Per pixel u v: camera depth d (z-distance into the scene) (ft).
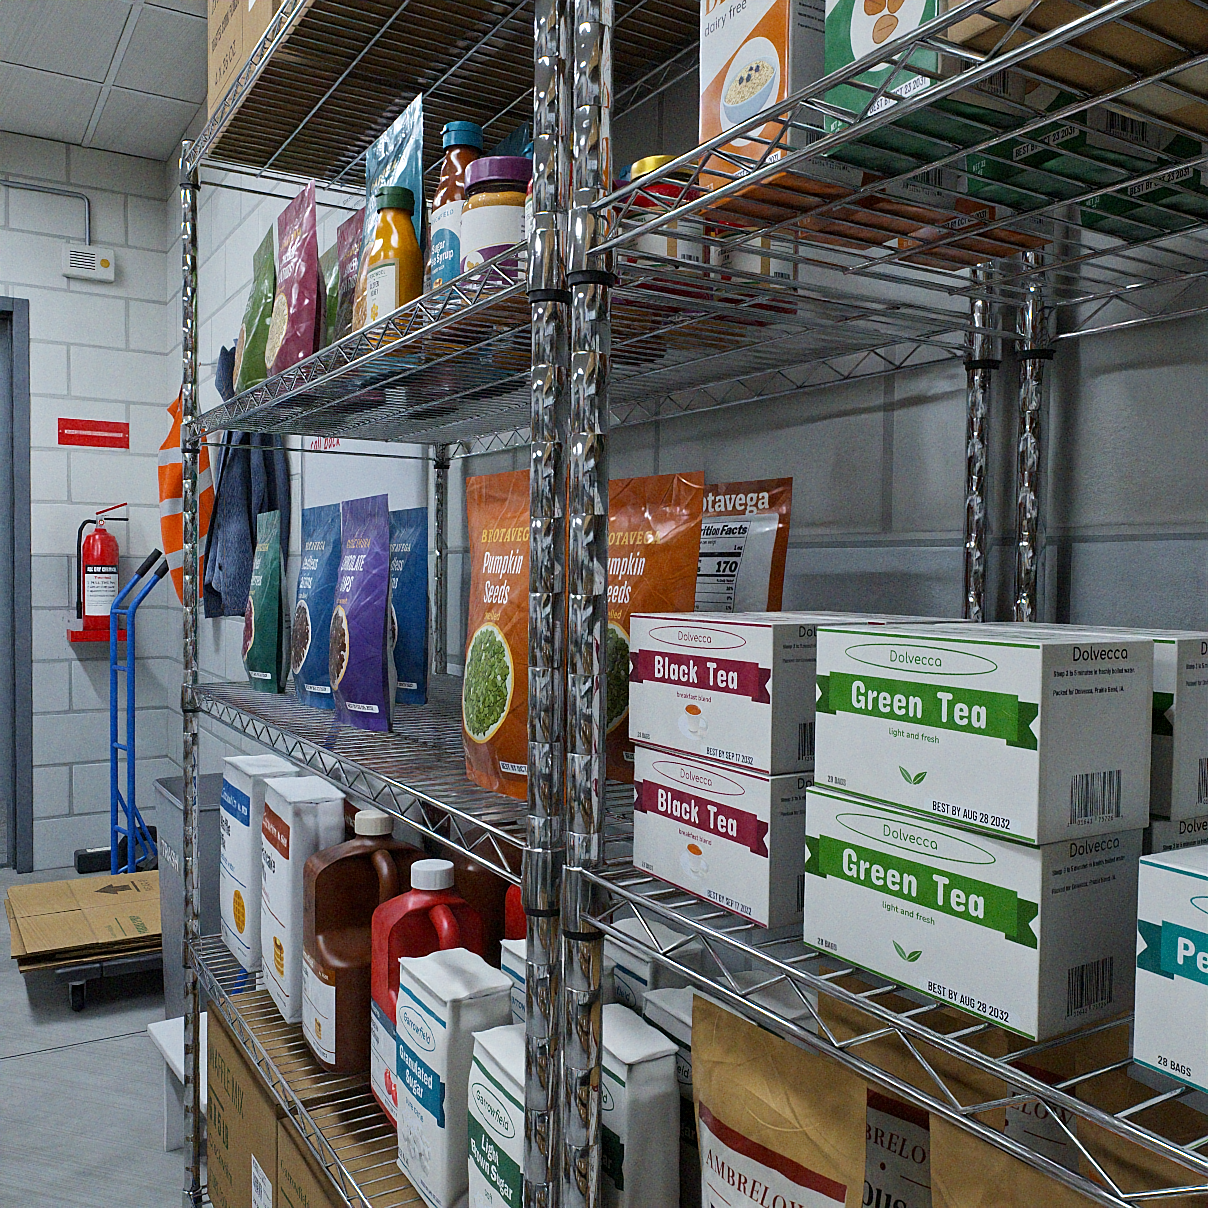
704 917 1.974
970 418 3.148
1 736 13.897
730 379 4.175
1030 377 2.977
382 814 4.514
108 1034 9.057
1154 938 1.368
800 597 3.987
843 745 1.752
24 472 13.578
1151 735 1.599
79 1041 8.918
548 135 2.382
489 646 3.035
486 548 3.176
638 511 3.262
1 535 13.816
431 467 6.889
